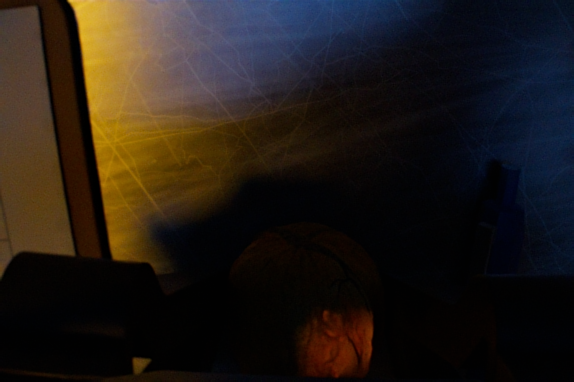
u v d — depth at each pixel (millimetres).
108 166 176
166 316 127
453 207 186
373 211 184
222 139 177
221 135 176
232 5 169
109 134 174
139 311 112
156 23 168
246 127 176
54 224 173
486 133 182
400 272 189
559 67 179
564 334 113
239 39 171
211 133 176
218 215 181
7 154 168
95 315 105
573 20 176
